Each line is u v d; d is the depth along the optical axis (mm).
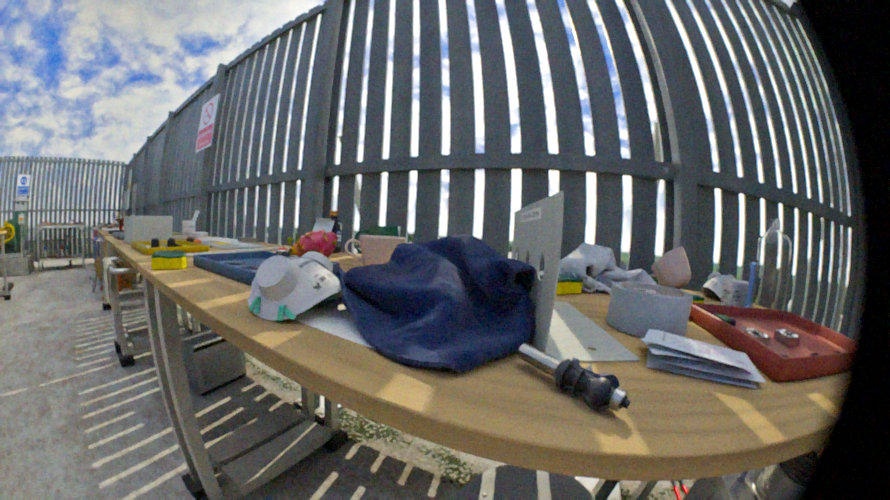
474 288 286
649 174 534
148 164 3156
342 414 1227
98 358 1177
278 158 1382
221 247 867
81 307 1846
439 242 362
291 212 1333
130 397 967
